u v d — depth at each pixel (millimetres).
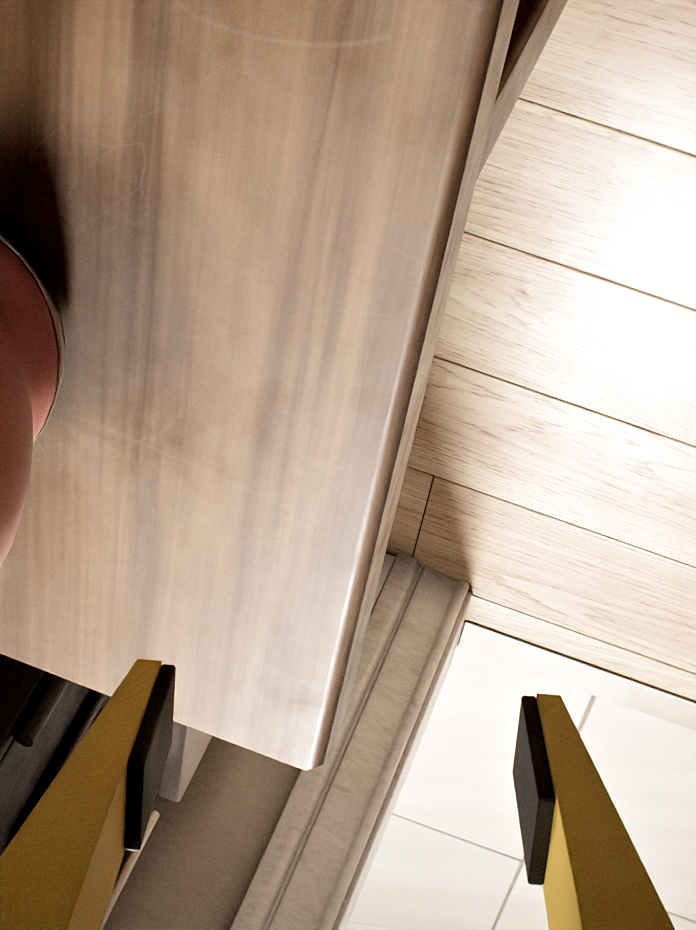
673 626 1494
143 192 368
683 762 1609
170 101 349
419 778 1762
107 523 446
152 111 353
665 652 1518
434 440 1441
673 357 1302
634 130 1183
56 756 999
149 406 411
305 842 1333
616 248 1254
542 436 1399
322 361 383
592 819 197
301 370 387
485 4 313
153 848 1321
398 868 1887
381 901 1944
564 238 1264
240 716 482
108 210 375
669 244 1236
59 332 394
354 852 1333
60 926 164
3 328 363
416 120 333
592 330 1311
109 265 385
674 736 1589
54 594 474
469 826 1789
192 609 457
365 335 374
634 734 1606
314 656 453
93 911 182
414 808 1800
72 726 1016
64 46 349
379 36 323
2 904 167
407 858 1868
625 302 1283
